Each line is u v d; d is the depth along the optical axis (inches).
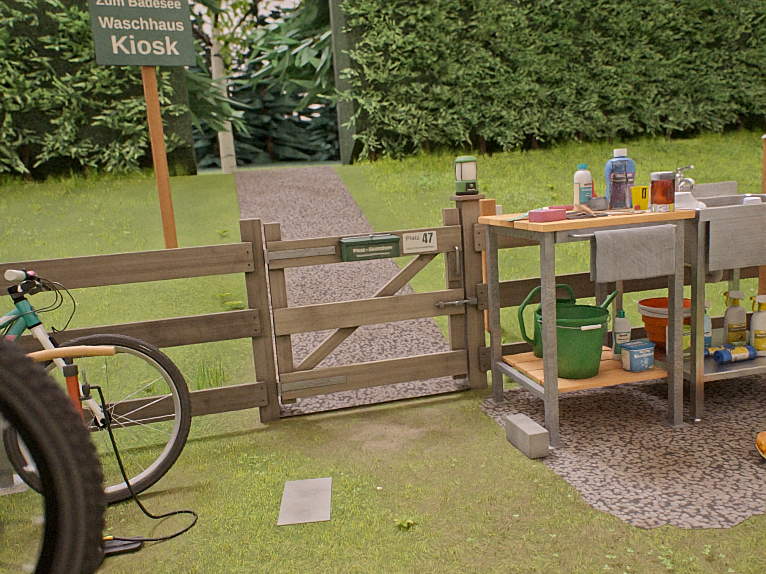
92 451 28.01
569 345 100.26
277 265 111.66
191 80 377.81
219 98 397.41
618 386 122.37
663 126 330.63
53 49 264.79
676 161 270.81
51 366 87.91
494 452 97.64
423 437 104.89
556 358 96.04
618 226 94.51
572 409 112.45
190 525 82.19
